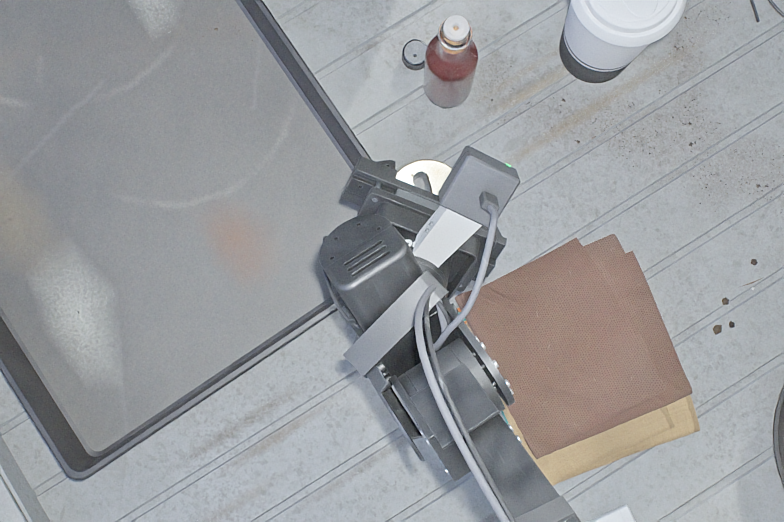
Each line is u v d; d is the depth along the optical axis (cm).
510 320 97.8
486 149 101.6
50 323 99.4
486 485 59.4
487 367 69.4
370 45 103.2
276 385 99.0
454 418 66.8
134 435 95.0
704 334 99.3
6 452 97.4
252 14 101.7
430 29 103.0
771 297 99.7
